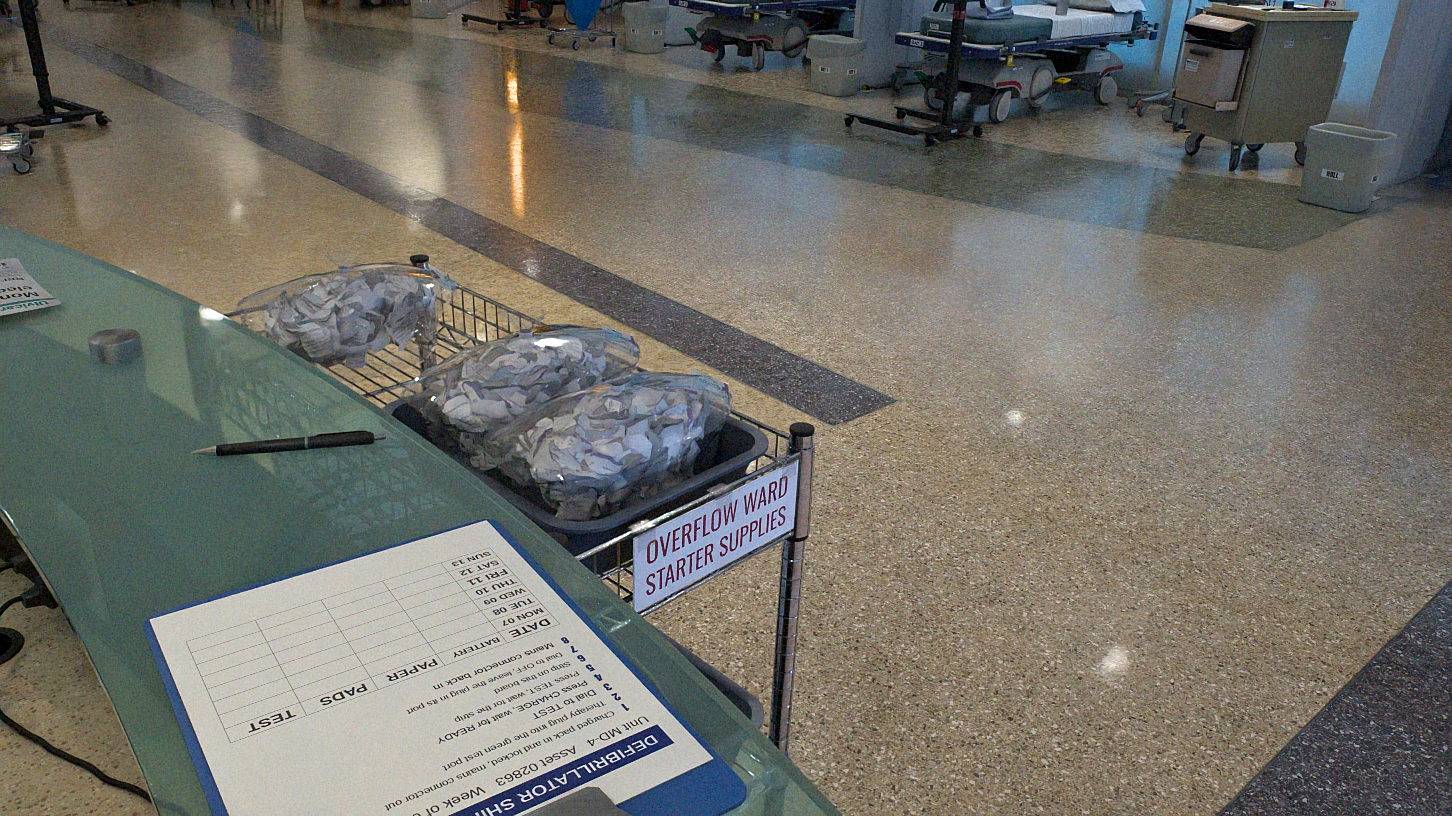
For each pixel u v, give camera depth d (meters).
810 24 10.063
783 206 5.565
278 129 6.654
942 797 2.027
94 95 7.333
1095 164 6.679
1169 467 3.218
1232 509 3.014
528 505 1.033
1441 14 6.085
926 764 2.101
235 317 3.964
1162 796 2.051
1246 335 4.201
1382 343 4.183
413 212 5.217
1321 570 2.759
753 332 4.031
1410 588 2.702
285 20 10.921
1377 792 2.082
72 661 1.110
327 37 10.030
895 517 2.906
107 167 5.723
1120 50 8.810
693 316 4.151
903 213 5.537
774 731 1.335
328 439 0.879
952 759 2.115
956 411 3.500
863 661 2.369
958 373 3.770
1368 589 2.691
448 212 5.240
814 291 4.452
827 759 2.102
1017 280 4.674
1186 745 2.175
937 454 3.234
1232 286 4.716
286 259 4.547
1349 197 5.874
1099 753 2.146
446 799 0.554
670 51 10.091
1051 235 5.293
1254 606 2.608
